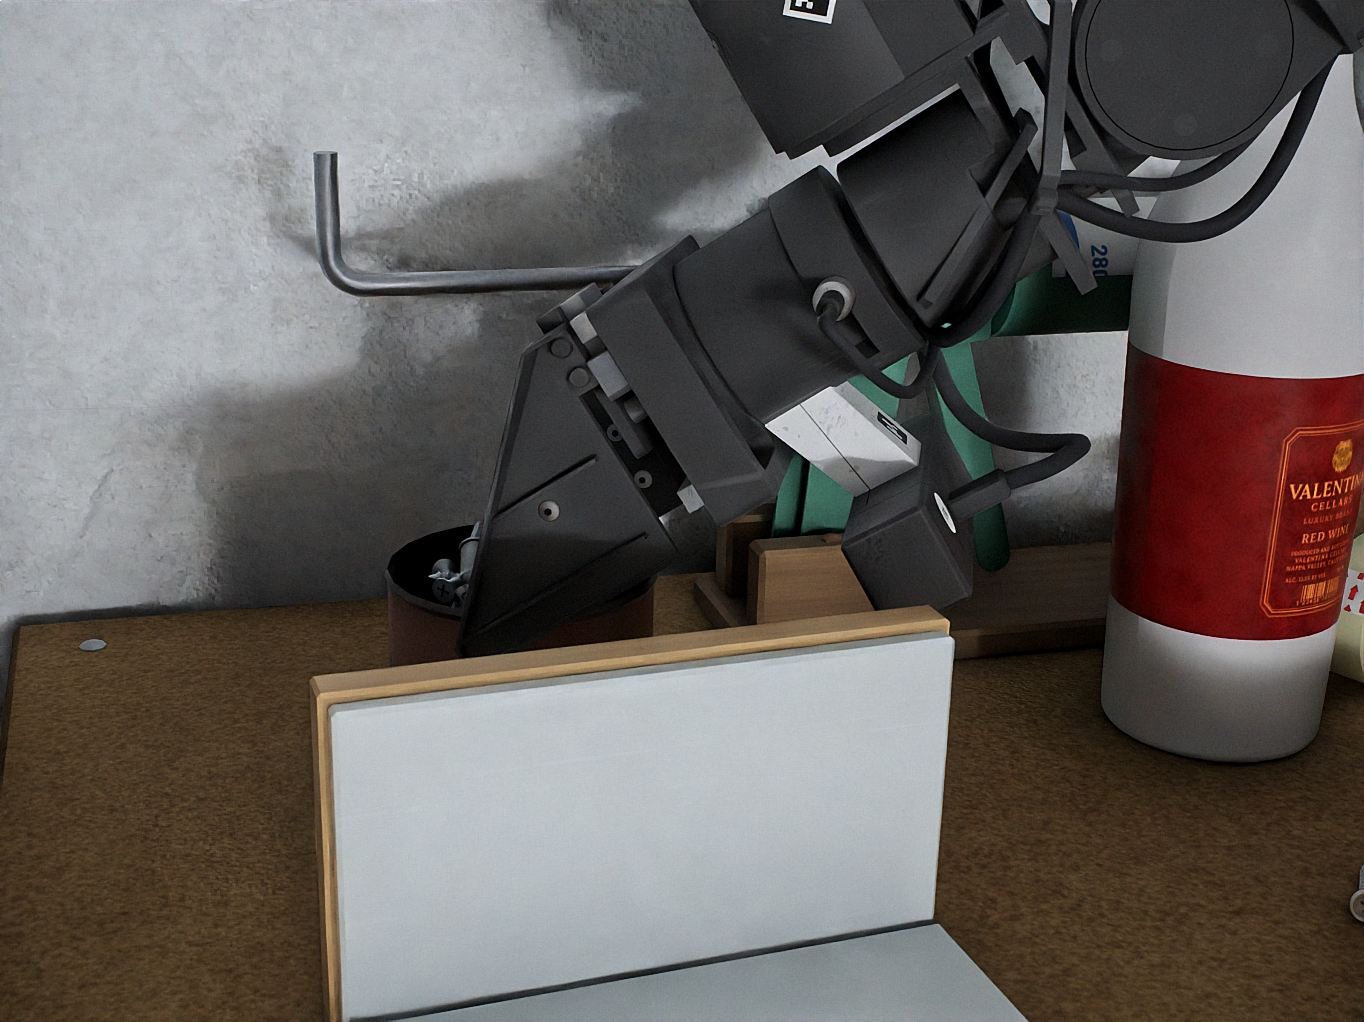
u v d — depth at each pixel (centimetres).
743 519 72.2
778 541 69.5
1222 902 54.4
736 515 52.8
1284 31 49.5
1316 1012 49.2
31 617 73.4
